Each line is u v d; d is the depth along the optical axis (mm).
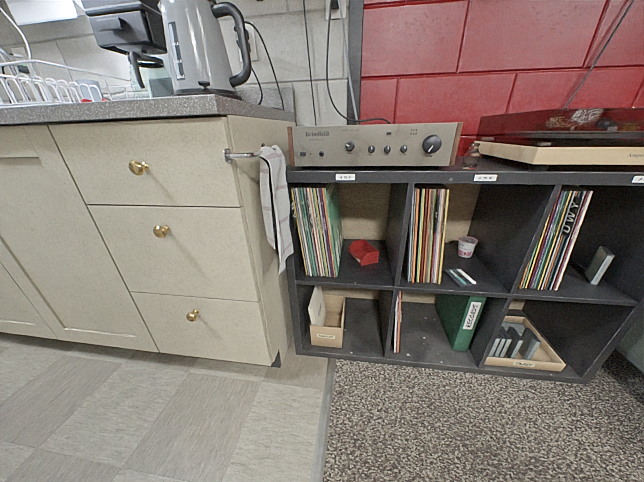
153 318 801
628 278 703
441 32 791
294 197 721
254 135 613
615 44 741
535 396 813
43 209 663
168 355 1001
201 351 848
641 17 706
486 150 751
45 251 740
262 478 636
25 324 941
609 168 588
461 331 908
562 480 615
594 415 752
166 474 647
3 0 925
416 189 660
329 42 846
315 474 640
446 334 1027
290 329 1052
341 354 953
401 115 918
